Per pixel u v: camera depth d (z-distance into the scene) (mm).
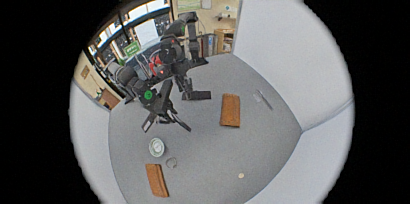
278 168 285
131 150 301
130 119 389
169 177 273
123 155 271
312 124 277
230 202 220
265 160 317
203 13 867
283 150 331
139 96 146
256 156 331
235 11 930
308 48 123
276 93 522
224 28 1405
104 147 204
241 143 363
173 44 148
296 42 175
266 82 569
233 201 222
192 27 312
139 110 423
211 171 303
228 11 922
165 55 160
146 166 254
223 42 1489
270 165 301
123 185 157
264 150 342
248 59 634
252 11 235
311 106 267
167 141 354
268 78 555
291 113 446
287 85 416
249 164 315
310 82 225
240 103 462
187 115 420
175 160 307
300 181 101
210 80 538
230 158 331
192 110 434
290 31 155
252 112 439
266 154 331
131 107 431
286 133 378
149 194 196
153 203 167
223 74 572
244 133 385
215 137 375
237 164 317
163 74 189
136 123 381
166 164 298
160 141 337
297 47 192
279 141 358
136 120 390
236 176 290
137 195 162
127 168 239
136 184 205
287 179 178
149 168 255
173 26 130
